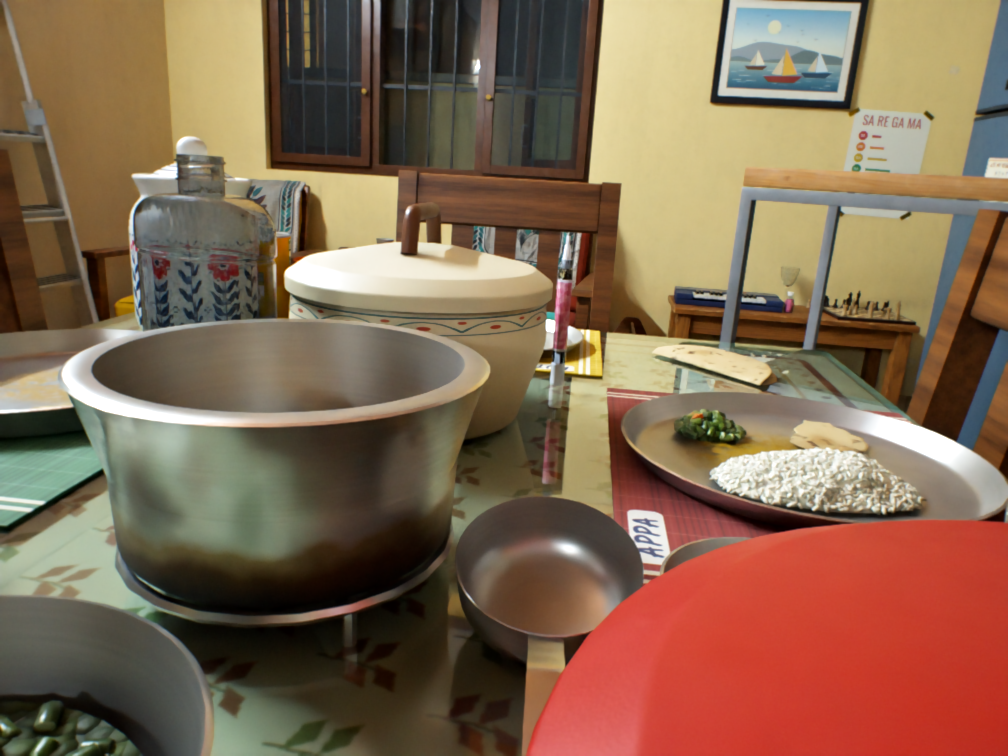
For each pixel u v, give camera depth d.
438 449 0.301
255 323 0.400
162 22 3.301
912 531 0.179
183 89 3.388
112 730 0.212
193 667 0.198
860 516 0.441
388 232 3.433
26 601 0.225
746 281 3.267
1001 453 0.587
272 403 0.414
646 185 3.218
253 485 0.262
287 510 0.271
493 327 0.497
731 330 1.450
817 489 0.445
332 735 0.261
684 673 0.123
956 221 2.318
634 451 0.495
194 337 0.380
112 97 3.020
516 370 0.525
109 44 2.973
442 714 0.275
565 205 1.404
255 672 0.291
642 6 3.034
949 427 0.694
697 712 0.114
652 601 0.155
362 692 0.284
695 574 0.163
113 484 0.292
